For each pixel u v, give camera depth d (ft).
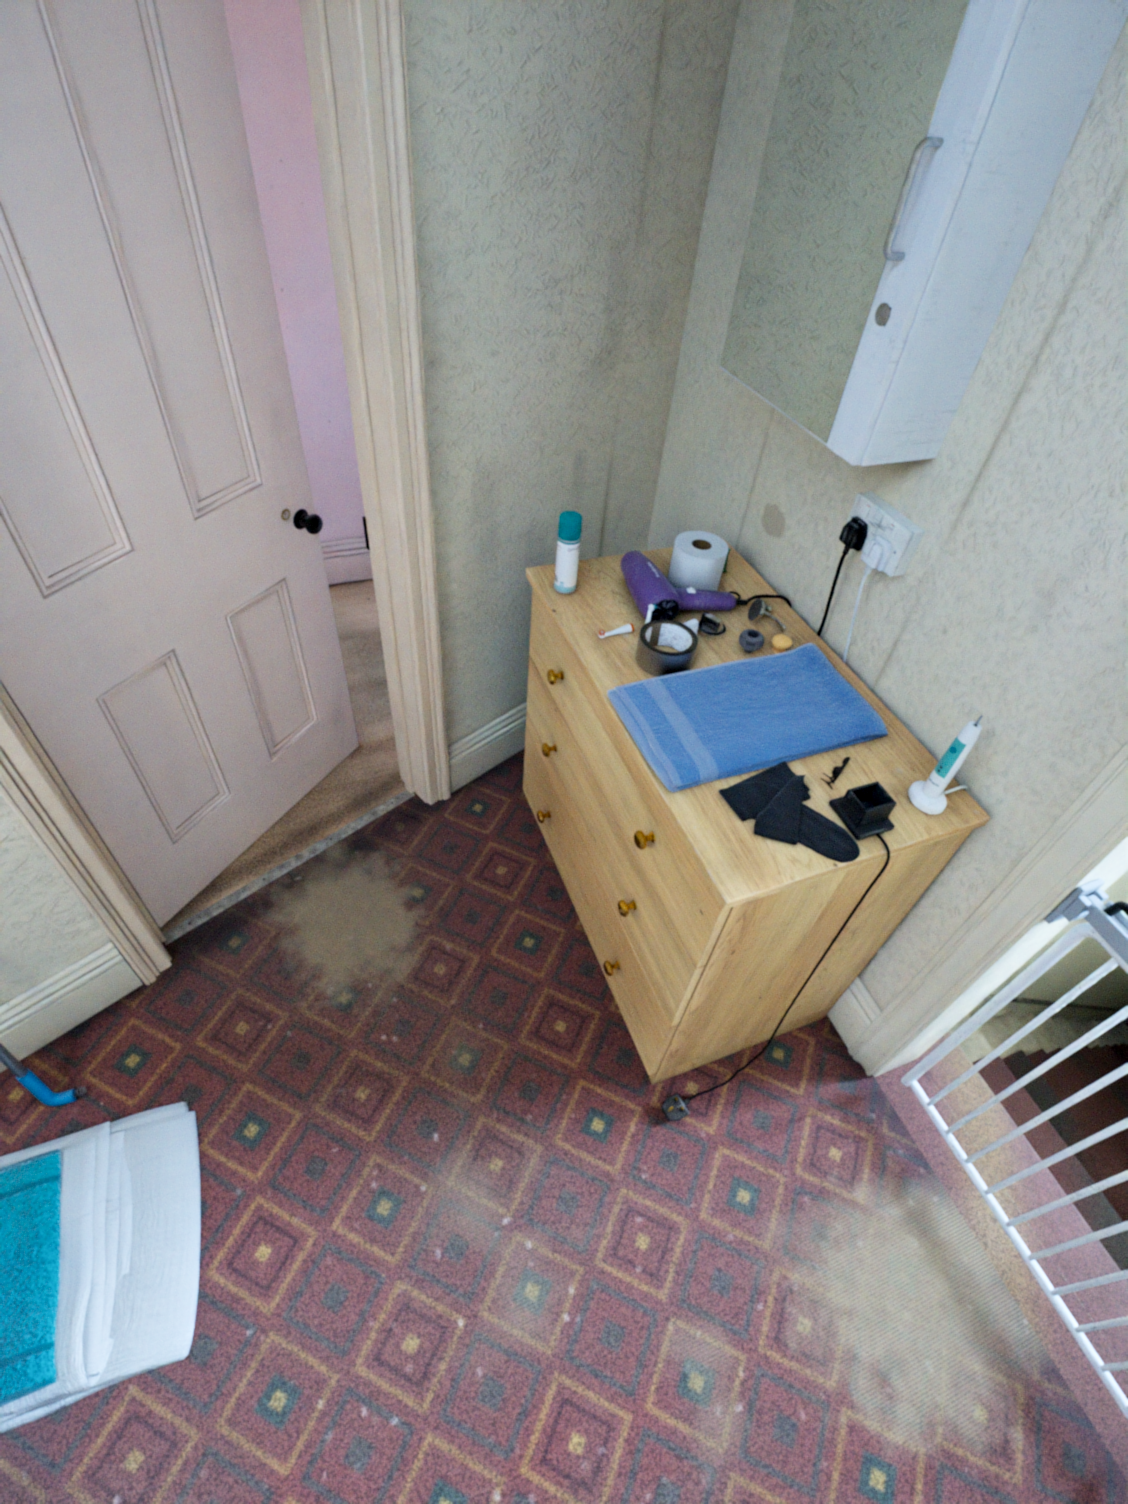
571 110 4.095
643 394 5.932
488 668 6.579
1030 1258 4.517
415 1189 4.825
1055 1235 4.881
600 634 4.709
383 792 7.161
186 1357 4.131
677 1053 5.059
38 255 3.332
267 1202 4.706
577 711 4.982
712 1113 5.298
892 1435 4.108
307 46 3.394
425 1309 4.380
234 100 3.814
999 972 4.453
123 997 5.567
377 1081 5.286
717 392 5.585
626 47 4.100
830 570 4.834
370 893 6.367
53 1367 3.931
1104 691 3.282
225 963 5.822
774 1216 4.861
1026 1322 4.525
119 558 4.351
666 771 3.889
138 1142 4.808
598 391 5.552
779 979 4.697
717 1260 4.664
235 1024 5.492
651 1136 5.161
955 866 4.353
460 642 6.102
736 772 3.972
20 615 3.947
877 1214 4.908
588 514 6.325
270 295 4.506
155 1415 3.944
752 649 4.658
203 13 3.502
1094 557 3.195
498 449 5.185
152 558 4.534
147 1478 3.766
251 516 5.093
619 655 4.633
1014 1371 4.347
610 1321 4.404
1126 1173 3.762
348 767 7.351
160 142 3.622
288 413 5.010
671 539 6.761
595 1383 4.193
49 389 3.652
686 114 4.651
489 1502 3.811
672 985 4.403
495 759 7.409
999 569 3.654
